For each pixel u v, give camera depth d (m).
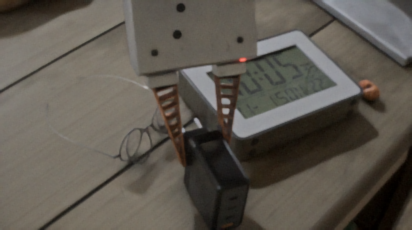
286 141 0.730
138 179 0.675
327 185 0.694
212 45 0.603
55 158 0.683
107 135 0.714
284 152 0.722
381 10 0.919
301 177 0.699
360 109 0.785
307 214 0.663
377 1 0.935
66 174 0.670
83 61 0.798
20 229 0.615
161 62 0.595
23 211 0.630
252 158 0.711
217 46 0.605
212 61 0.608
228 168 0.603
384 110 0.788
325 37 0.882
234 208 0.616
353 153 0.731
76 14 0.864
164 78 0.610
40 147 0.692
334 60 0.848
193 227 0.639
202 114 0.735
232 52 0.610
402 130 0.766
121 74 0.787
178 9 0.585
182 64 0.601
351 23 0.896
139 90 0.770
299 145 0.732
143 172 0.683
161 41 0.590
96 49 0.816
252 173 0.696
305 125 0.730
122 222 0.635
